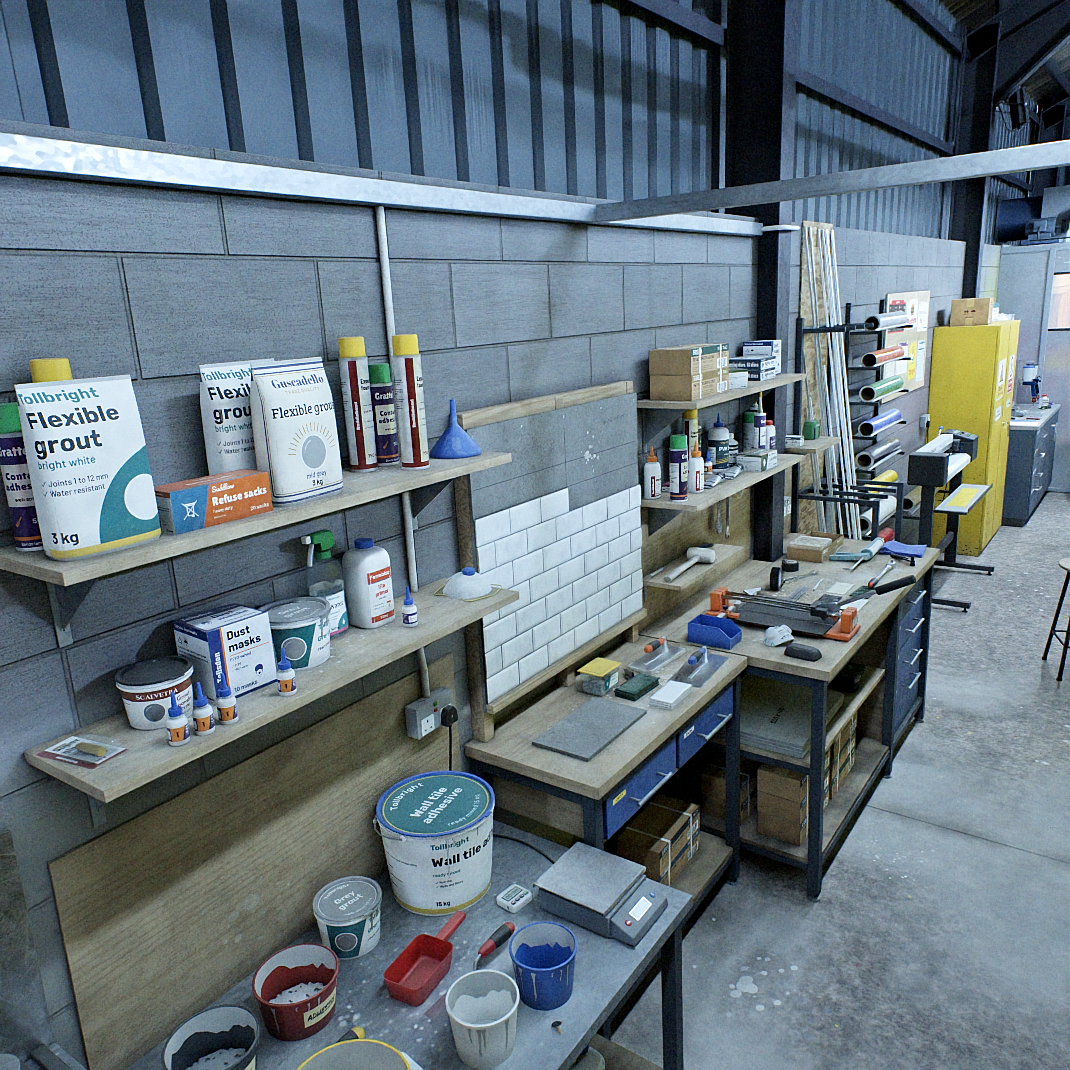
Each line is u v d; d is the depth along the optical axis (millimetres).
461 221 2297
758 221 3869
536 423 2562
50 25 1654
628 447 3021
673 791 3406
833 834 3272
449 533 2391
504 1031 1691
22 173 1429
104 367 1574
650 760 2564
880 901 3144
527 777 2435
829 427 4810
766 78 3718
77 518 1342
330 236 1953
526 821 2860
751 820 3380
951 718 4433
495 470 2427
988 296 8536
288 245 1865
